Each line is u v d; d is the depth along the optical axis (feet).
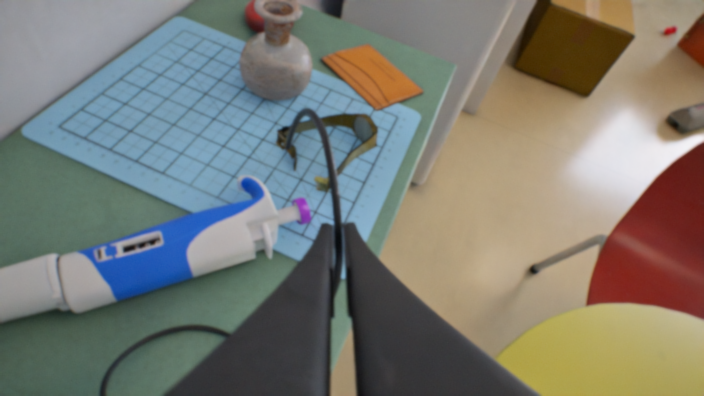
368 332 0.290
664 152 5.137
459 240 3.769
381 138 1.386
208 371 0.251
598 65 5.166
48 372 0.829
